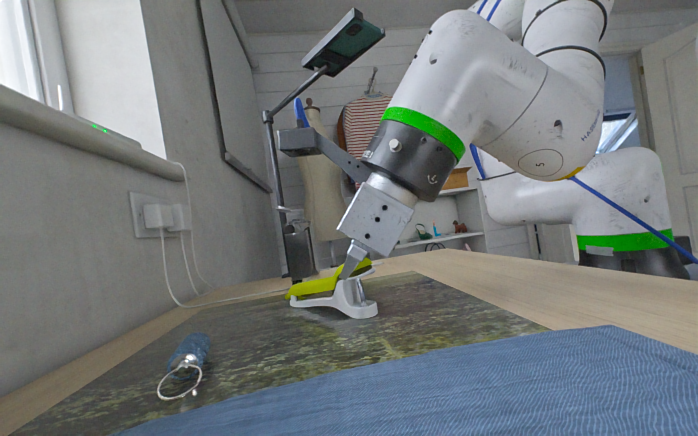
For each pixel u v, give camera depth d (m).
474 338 0.231
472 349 0.208
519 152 0.320
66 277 0.374
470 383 0.169
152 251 0.559
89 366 0.315
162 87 0.707
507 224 0.700
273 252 1.832
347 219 0.301
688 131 2.305
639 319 0.230
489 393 0.158
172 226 0.572
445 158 0.292
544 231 2.145
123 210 0.496
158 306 0.552
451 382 0.172
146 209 0.531
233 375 0.232
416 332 0.260
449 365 0.191
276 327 0.337
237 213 1.164
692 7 2.582
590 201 0.545
